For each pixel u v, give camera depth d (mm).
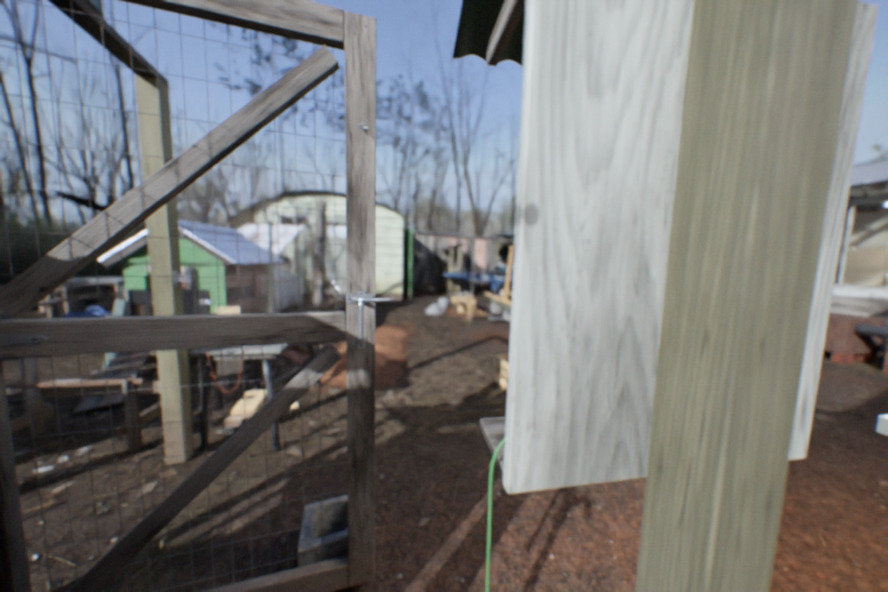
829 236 410
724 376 302
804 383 431
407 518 1310
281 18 758
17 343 676
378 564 1110
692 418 335
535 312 348
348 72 815
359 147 844
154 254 1487
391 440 1869
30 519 1262
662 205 361
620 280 362
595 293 359
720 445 305
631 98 340
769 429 309
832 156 285
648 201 357
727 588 324
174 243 1539
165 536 1202
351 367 903
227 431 1891
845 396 2676
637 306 370
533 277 343
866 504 1448
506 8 386
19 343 677
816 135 280
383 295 8122
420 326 5040
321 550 984
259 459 1668
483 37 486
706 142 321
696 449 330
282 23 760
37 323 684
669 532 363
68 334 702
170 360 1555
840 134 394
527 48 321
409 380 2781
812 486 1559
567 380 365
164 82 1471
